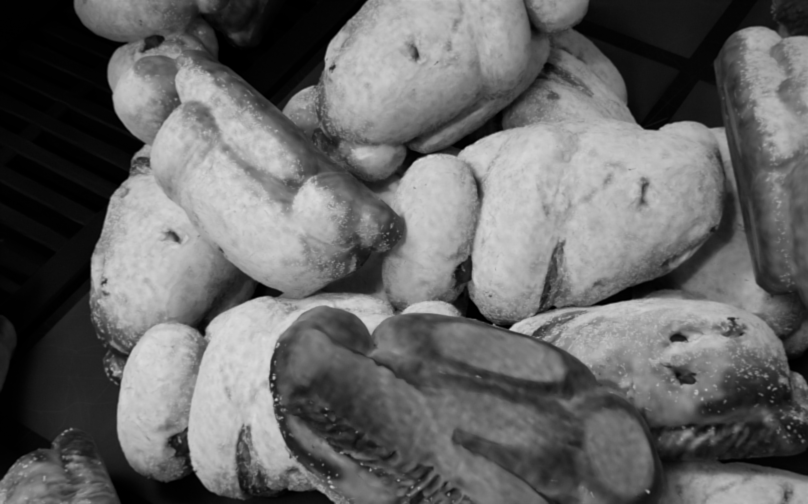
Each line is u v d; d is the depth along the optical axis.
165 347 0.414
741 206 0.448
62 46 0.608
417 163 0.419
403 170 0.477
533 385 0.351
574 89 0.484
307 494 0.444
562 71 0.491
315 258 0.400
